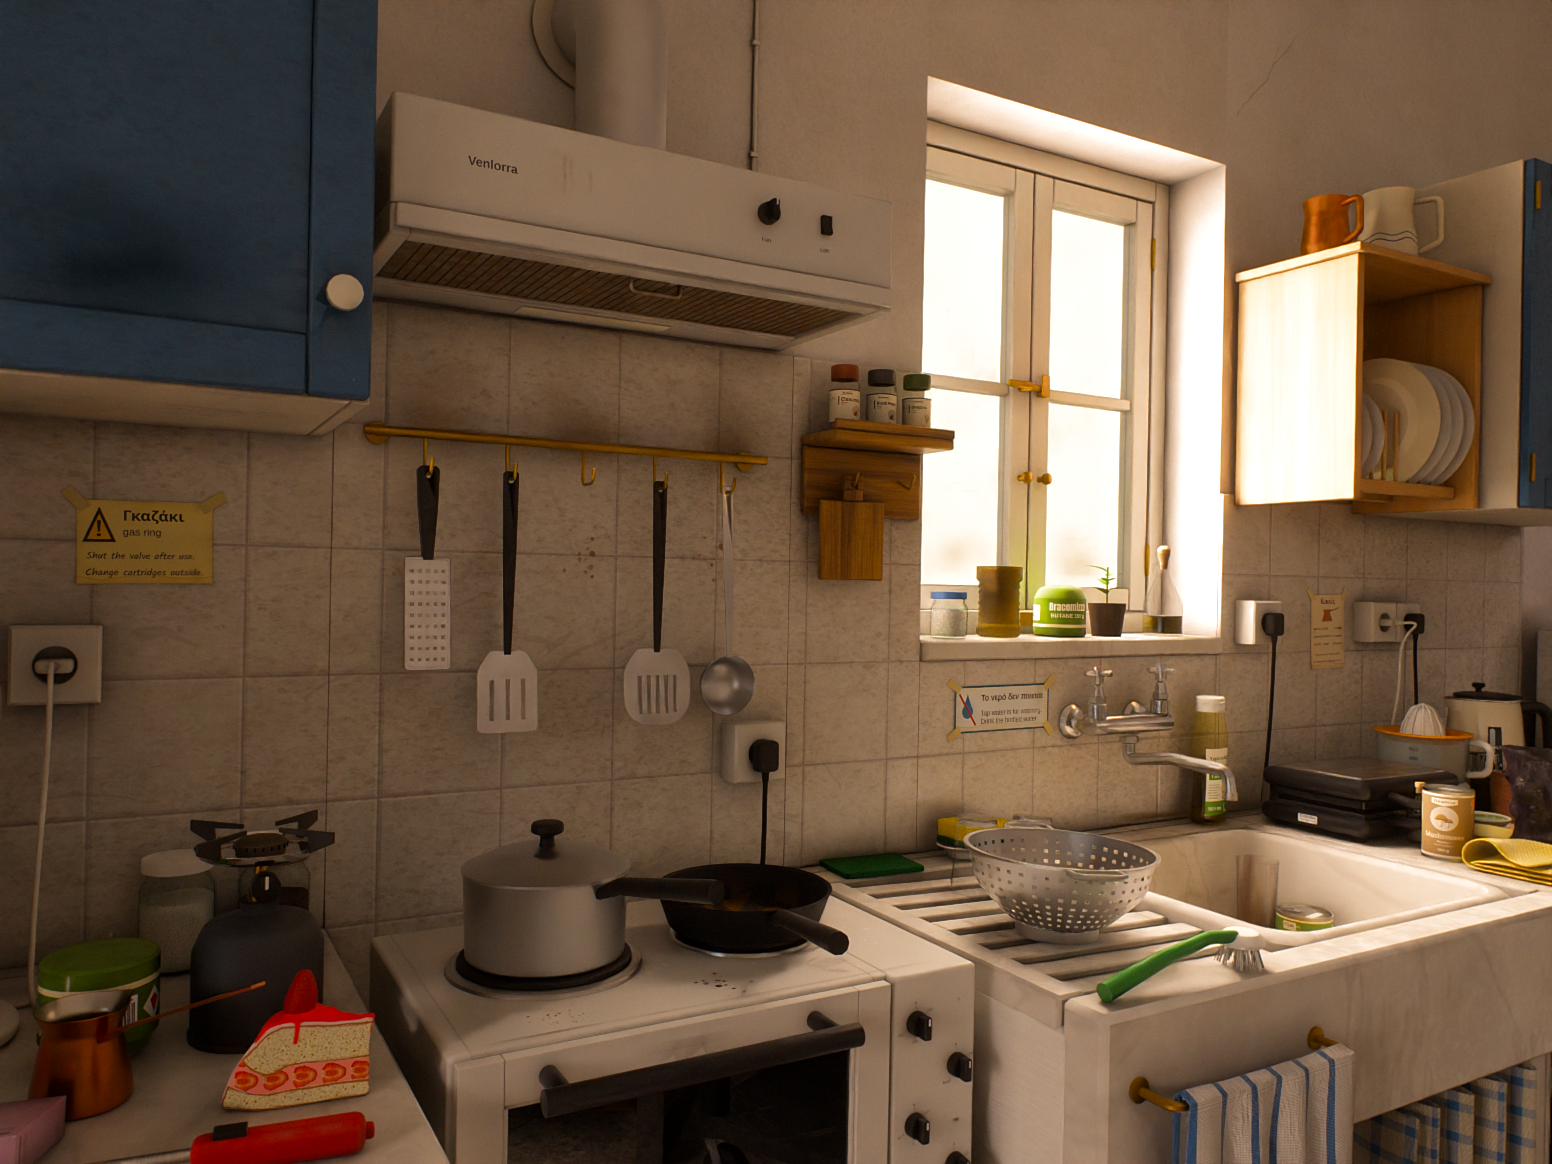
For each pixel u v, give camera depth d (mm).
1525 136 2630
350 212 1032
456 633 1401
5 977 1150
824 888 1310
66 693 1162
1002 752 1844
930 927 1377
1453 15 2480
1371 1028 1314
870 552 1655
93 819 1211
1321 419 1966
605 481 1497
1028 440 2062
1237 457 2115
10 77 909
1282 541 2192
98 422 1210
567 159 1185
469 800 1411
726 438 1586
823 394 1666
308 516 1315
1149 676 2012
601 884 1122
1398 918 1457
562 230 1184
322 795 1325
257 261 1000
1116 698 1972
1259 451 2074
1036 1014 1181
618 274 1242
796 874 1366
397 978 1132
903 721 1744
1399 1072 1342
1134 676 1994
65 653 1176
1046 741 1891
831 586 1676
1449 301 2135
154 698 1238
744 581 1603
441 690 1393
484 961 1108
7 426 1170
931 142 1935
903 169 1745
